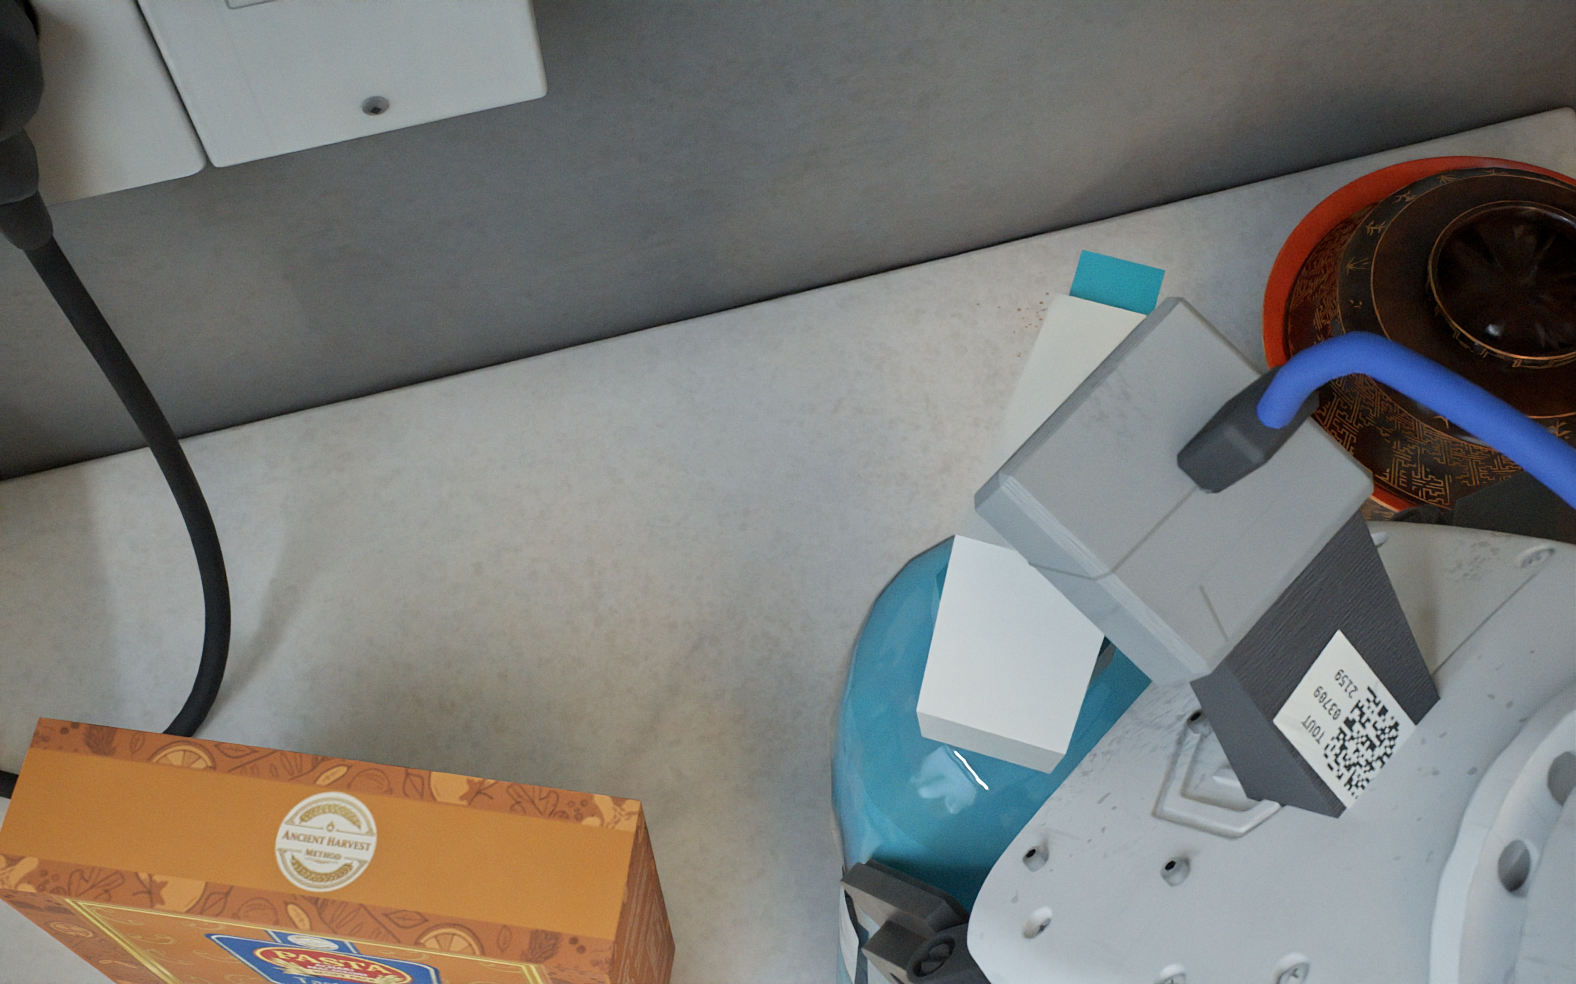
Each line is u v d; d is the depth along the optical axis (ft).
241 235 1.753
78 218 1.677
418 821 1.385
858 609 1.907
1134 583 0.821
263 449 1.987
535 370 2.024
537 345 2.037
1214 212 2.100
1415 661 0.894
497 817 1.386
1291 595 0.841
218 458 1.983
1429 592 0.991
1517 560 0.971
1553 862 0.741
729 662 1.885
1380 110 2.079
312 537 1.945
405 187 1.754
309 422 2.000
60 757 1.408
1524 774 0.782
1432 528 1.047
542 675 1.881
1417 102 2.085
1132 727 1.076
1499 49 2.039
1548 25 2.025
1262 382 0.787
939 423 1.994
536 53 1.435
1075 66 1.865
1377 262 1.765
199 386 1.940
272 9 1.327
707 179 1.864
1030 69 1.850
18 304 1.756
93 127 1.381
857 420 1.996
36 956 1.771
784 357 2.028
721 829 1.815
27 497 1.966
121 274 1.757
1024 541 0.851
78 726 1.418
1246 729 0.874
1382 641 0.879
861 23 1.725
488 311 1.959
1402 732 0.898
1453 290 1.748
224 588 1.759
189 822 1.387
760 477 1.969
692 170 1.845
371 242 1.811
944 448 1.982
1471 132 2.141
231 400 1.976
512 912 1.357
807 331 2.041
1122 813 1.015
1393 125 2.112
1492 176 1.803
